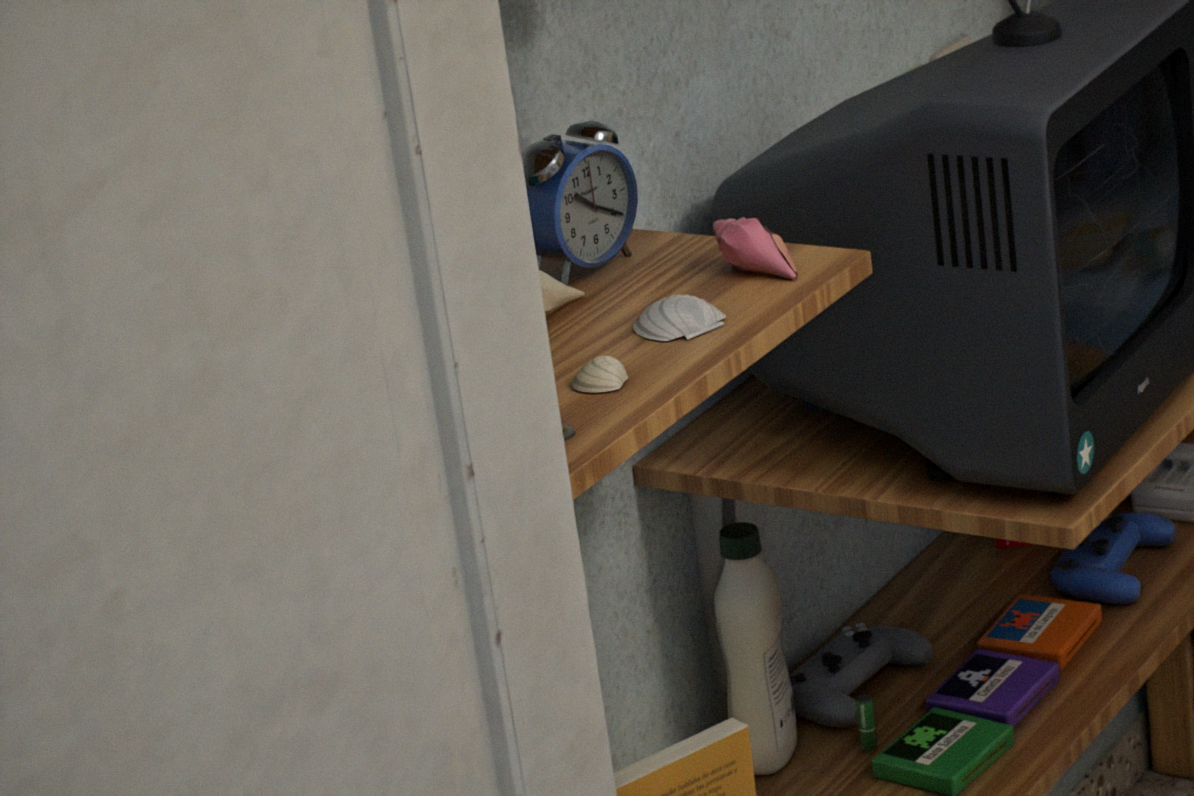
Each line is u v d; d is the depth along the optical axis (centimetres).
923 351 239.4
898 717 273.1
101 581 116.1
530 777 141.8
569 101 243.9
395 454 130.7
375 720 131.6
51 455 113.1
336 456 127.3
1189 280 256.3
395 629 132.0
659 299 227.5
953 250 233.6
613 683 258.7
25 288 111.0
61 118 111.6
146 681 118.9
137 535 117.6
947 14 295.8
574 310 227.7
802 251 232.9
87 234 113.5
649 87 253.4
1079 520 236.7
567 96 243.6
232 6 118.8
